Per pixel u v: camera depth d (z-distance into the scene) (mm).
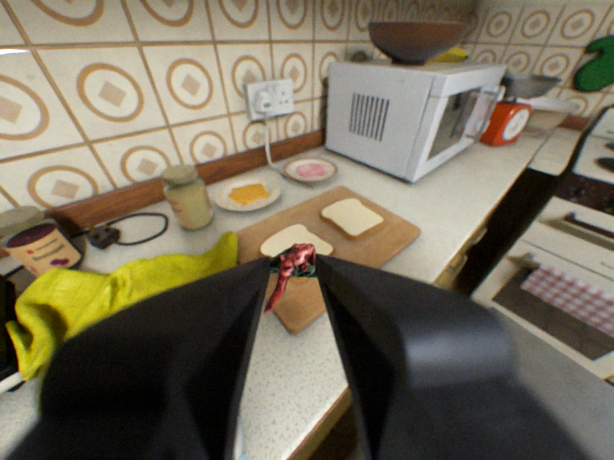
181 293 57
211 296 55
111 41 397
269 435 239
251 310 85
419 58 567
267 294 349
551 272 863
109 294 336
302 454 556
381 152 664
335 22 675
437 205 572
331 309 87
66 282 351
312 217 498
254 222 514
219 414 59
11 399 258
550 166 791
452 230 498
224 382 65
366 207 506
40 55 352
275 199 555
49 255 367
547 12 991
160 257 377
